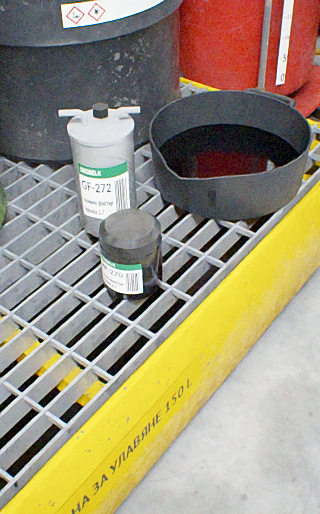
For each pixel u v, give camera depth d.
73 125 0.802
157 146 0.984
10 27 0.876
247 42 1.251
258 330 0.998
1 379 0.707
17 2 0.849
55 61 0.904
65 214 0.953
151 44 0.959
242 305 0.891
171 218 0.944
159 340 0.757
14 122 0.981
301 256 1.029
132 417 0.737
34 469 0.637
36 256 0.882
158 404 0.784
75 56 0.903
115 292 0.789
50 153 1.005
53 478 0.638
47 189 1.000
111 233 0.745
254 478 0.876
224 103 1.025
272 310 1.017
